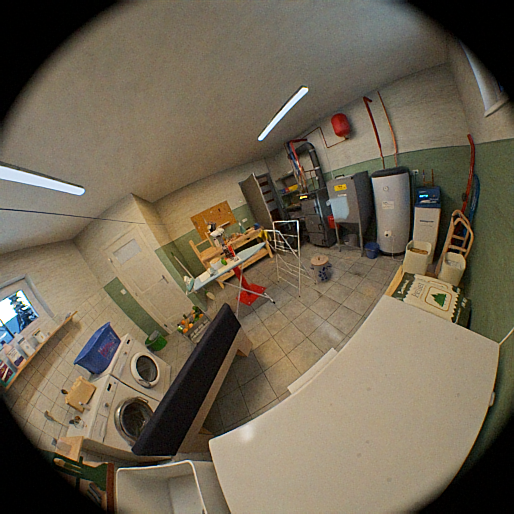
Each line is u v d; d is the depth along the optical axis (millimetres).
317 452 164
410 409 141
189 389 605
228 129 1318
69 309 743
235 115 1085
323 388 326
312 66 538
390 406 183
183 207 2683
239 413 819
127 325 1641
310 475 110
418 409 126
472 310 330
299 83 766
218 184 2889
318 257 1839
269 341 1430
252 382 1065
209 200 2899
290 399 333
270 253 3338
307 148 2086
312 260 1919
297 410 294
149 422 340
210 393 793
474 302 332
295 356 1161
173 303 2132
